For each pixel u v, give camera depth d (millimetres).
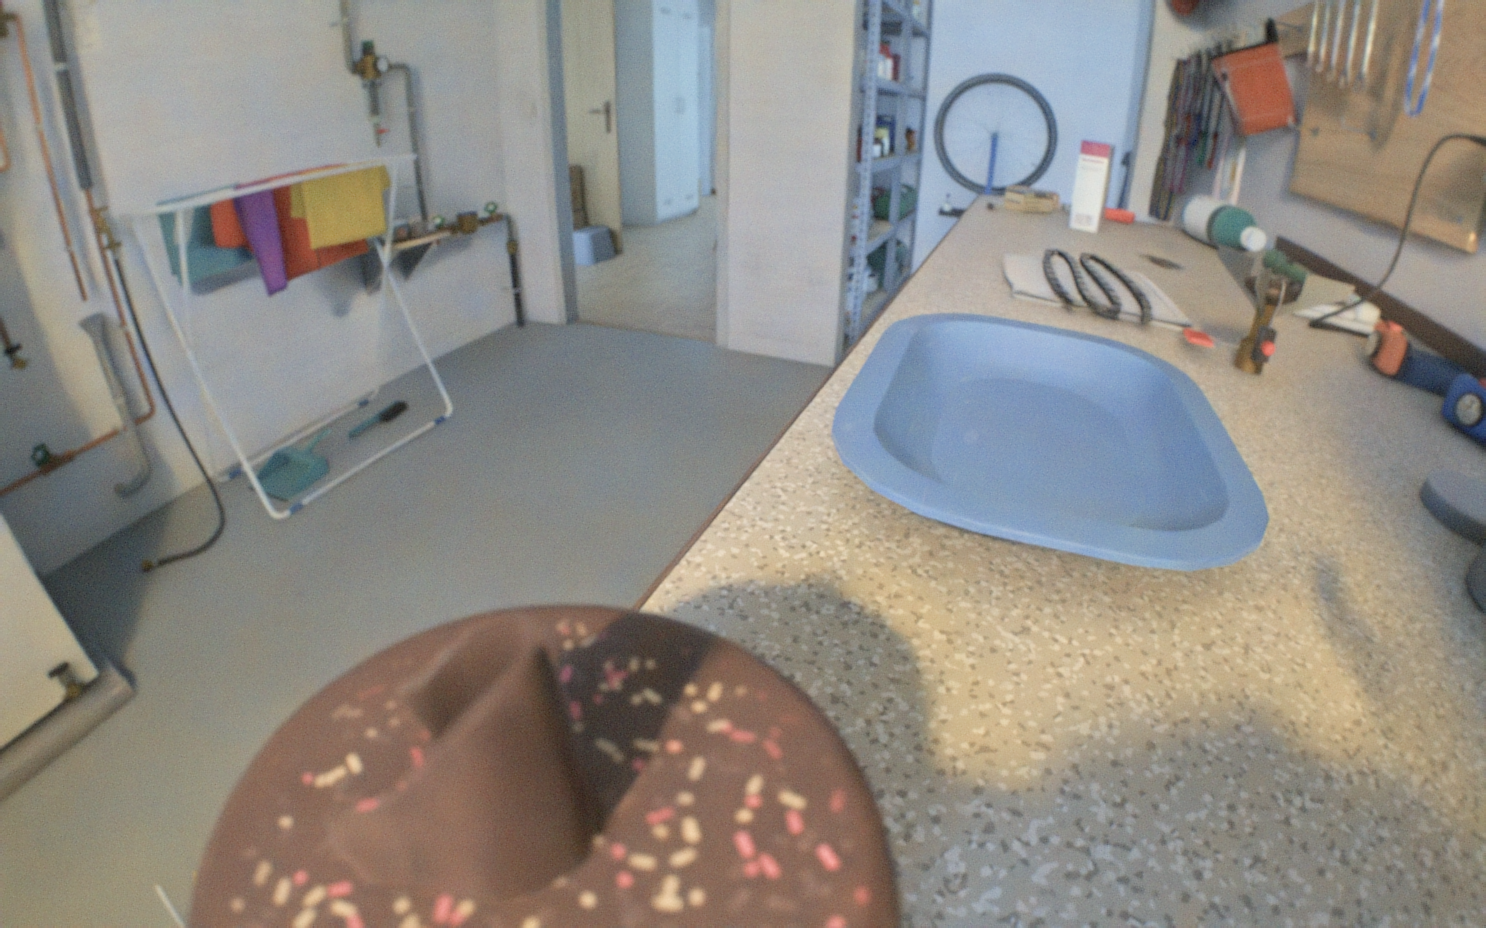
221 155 1715
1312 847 120
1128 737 158
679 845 65
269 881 56
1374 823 121
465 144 2712
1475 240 464
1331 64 739
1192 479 245
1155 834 132
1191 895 116
